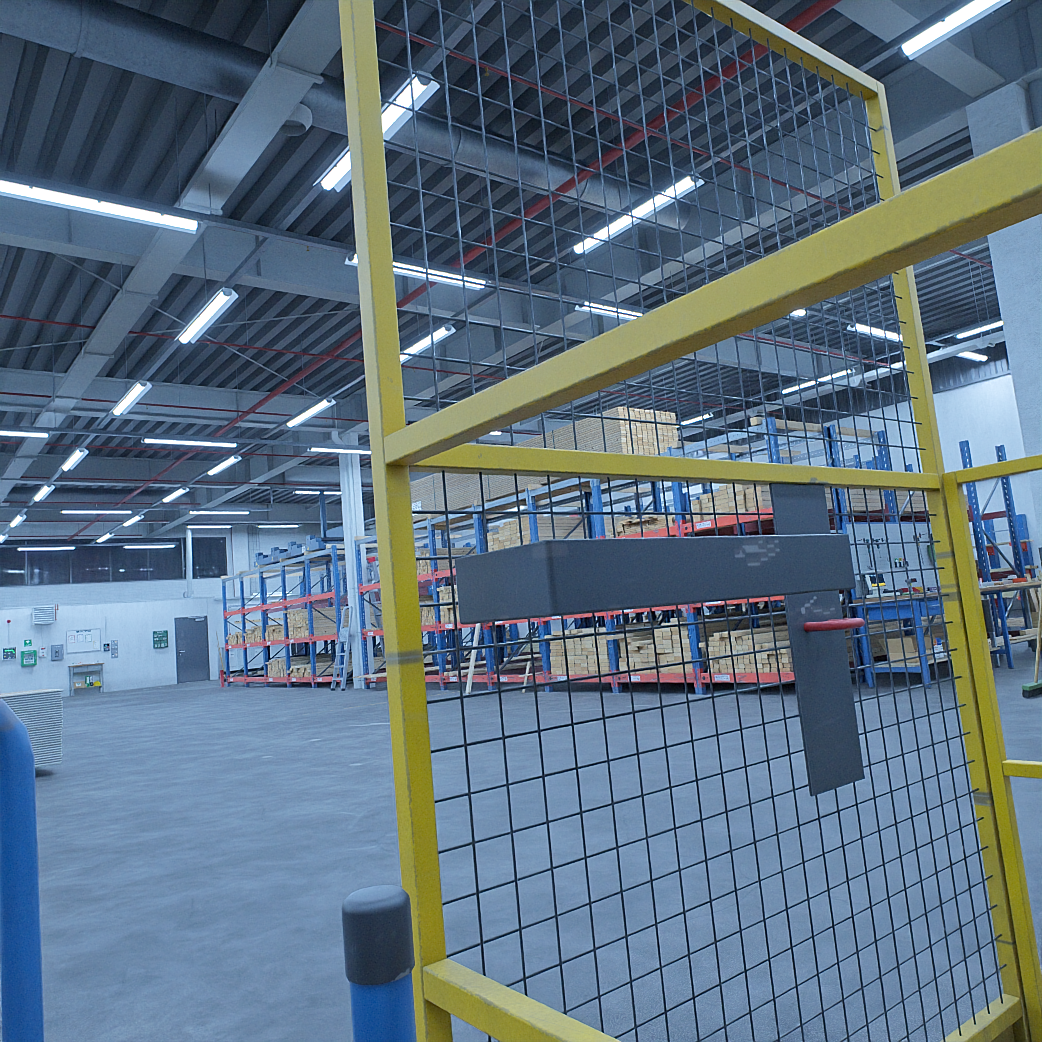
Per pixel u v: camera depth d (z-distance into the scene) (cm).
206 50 609.4
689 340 55.4
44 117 731.4
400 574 86.4
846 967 227.2
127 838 472.0
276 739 890.6
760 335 1513.1
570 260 1052.8
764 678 875.8
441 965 81.0
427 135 724.7
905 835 342.1
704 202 972.8
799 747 561.6
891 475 148.2
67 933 316.0
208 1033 223.0
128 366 1377.6
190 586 2840.3
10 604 2639.4
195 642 2780.6
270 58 547.5
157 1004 244.4
